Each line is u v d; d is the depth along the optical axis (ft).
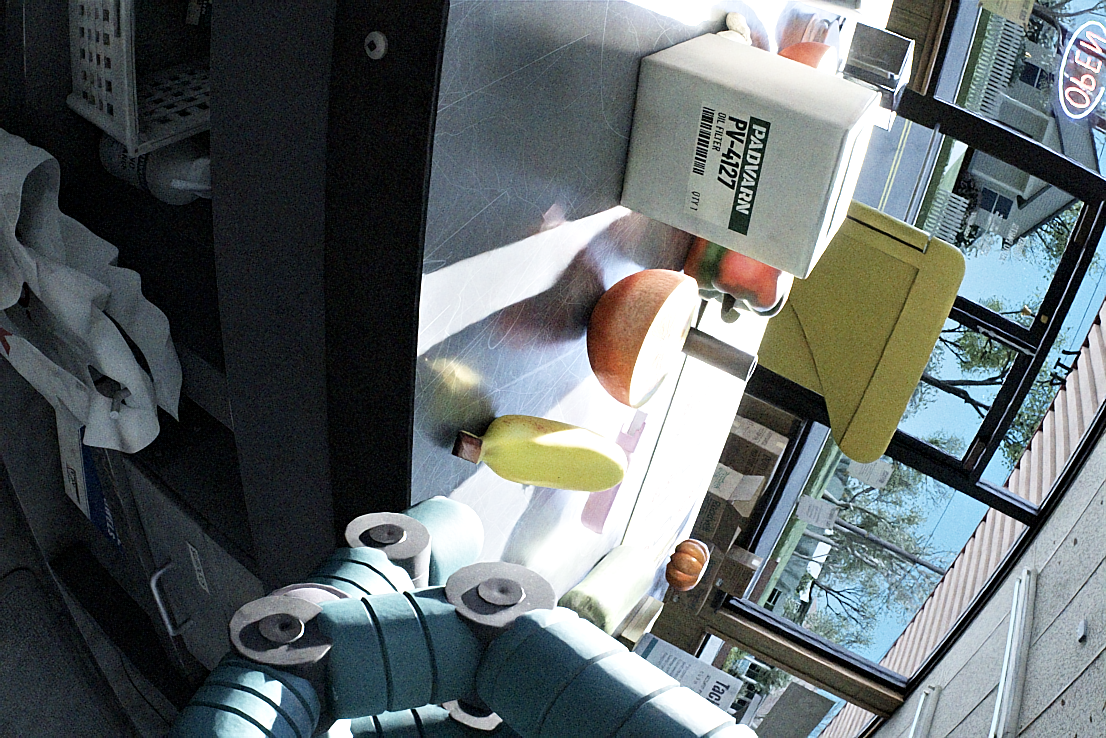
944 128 11.363
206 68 2.110
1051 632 9.932
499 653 0.548
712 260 1.691
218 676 0.463
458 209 0.891
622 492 1.787
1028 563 12.911
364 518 0.877
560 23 0.887
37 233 1.423
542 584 0.618
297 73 0.867
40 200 1.423
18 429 3.258
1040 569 11.976
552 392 1.411
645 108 1.169
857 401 6.972
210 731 0.409
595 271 1.341
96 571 3.776
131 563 2.895
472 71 0.787
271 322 1.123
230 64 0.926
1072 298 11.188
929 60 10.581
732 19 1.335
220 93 0.962
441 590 0.597
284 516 1.390
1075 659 8.466
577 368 1.471
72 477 3.562
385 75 0.774
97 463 2.543
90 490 3.461
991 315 12.323
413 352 0.947
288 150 0.936
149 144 1.580
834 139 1.026
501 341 1.143
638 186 1.261
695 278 1.723
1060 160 10.321
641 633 3.591
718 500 14.048
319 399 1.140
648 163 1.225
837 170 1.054
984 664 12.458
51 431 3.482
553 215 1.110
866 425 6.912
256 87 0.917
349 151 0.852
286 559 1.478
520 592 0.601
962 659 14.078
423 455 1.081
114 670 4.548
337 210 0.906
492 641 0.560
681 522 3.457
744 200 1.165
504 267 1.052
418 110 0.773
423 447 1.071
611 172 1.218
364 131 0.826
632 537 2.632
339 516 1.229
